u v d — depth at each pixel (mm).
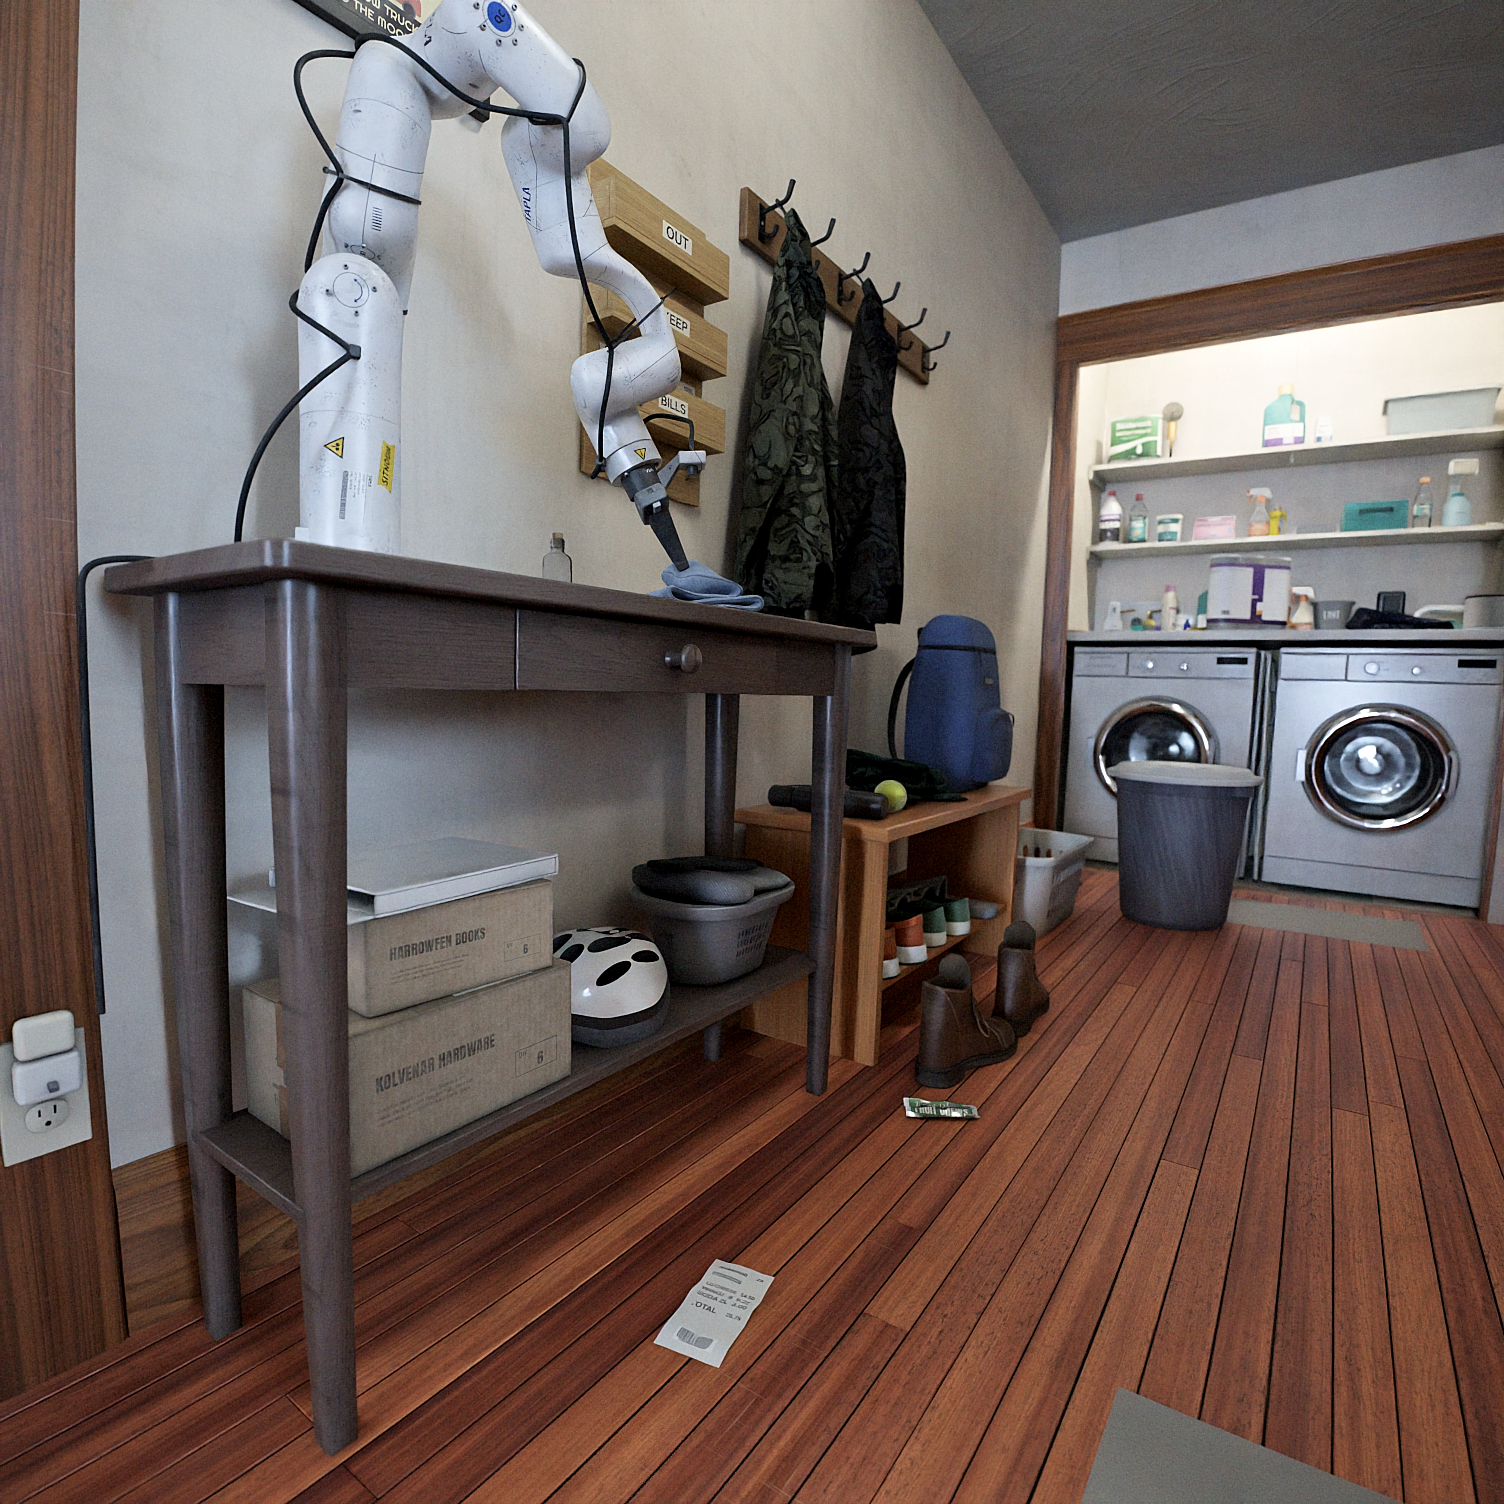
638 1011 1093
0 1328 754
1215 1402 813
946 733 2020
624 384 1023
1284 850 3184
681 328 1382
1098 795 3565
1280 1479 723
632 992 1090
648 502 1082
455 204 1090
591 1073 997
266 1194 747
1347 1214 1126
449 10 769
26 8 692
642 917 1517
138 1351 837
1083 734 3585
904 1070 1564
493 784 1221
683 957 1281
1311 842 3131
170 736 792
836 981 1607
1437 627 2961
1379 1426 778
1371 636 2928
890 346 1820
